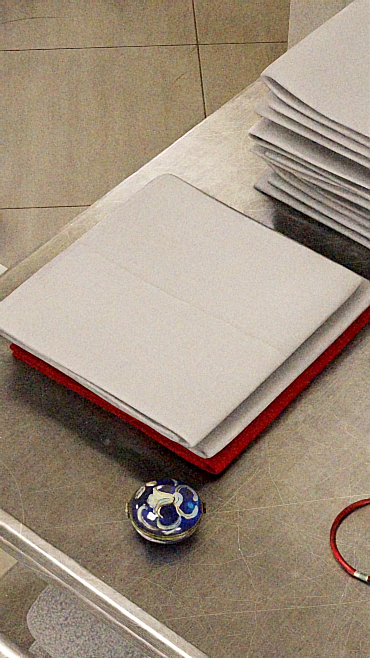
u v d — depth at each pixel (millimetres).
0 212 2628
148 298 1133
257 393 1086
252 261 1161
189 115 2813
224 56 2938
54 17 3024
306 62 1216
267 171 1278
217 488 1058
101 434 1091
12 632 1398
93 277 1145
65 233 1235
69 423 1098
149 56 2937
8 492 1055
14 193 2662
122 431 1093
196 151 1306
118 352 1095
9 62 2922
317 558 1018
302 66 1211
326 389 1121
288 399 1105
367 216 1213
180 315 1122
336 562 1016
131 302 1130
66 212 2629
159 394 1064
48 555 999
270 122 1237
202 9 3045
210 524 1037
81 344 1100
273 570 1011
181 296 1136
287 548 1023
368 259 1216
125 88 2868
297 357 1110
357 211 1217
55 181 2684
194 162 1296
